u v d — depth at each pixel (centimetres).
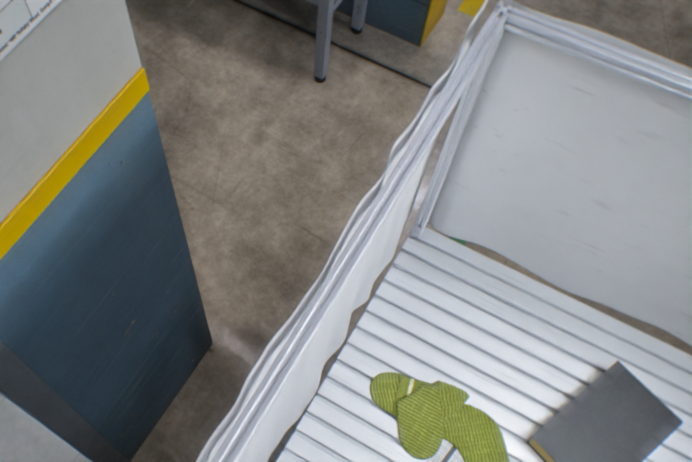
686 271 111.6
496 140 109.5
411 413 121.3
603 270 121.6
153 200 130.3
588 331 128.4
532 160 110.0
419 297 133.0
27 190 95.7
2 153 87.4
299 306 71.5
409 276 134.4
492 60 97.5
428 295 132.6
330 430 122.1
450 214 131.9
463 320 130.9
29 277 106.1
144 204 127.9
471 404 123.3
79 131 99.5
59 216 104.9
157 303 158.6
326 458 120.1
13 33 78.1
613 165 101.1
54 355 126.4
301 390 106.4
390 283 134.9
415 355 127.5
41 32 82.7
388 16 264.0
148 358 171.9
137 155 116.5
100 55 95.0
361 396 125.8
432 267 136.4
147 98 110.2
